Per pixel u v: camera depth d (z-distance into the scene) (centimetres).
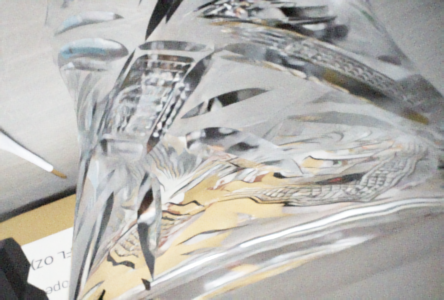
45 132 35.6
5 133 35.0
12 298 8.3
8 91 33.0
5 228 37.5
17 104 33.7
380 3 34.6
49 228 36.7
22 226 37.2
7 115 34.1
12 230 37.2
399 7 35.1
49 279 34.6
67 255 35.2
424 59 38.5
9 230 37.3
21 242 36.6
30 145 36.0
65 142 36.5
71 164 37.8
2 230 37.5
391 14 35.3
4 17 29.9
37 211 37.6
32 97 33.6
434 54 38.4
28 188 38.4
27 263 9.4
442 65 39.2
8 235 37.1
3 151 35.9
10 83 32.7
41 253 35.7
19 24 30.4
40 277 34.9
